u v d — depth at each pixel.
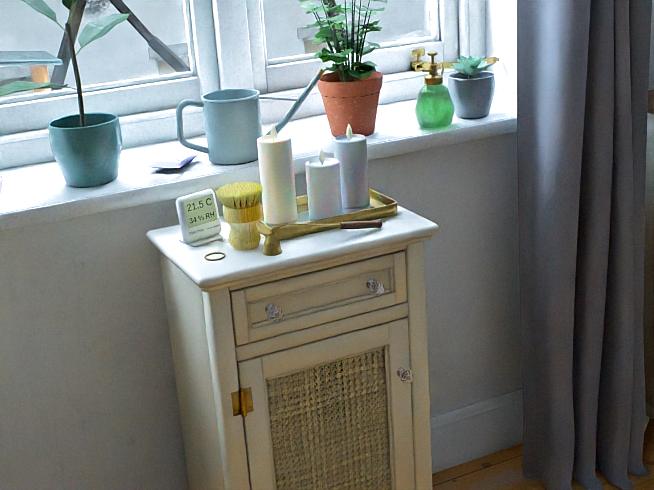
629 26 2.052
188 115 2.188
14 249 1.849
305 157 1.979
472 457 2.458
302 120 2.282
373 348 1.809
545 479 2.309
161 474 2.112
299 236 1.758
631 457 2.352
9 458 1.955
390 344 1.819
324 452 1.832
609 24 1.992
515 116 2.185
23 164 2.063
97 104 2.123
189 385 1.858
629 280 2.158
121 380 2.014
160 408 2.069
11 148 2.044
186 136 2.199
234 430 1.723
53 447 1.989
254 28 2.229
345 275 1.737
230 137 1.938
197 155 1.999
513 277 2.383
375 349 1.811
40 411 1.956
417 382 1.868
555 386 2.212
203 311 1.678
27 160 2.064
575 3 1.936
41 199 1.823
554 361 2.196
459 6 2.432
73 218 1.881
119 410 2.030
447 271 2.294
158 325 2.016
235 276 1.621
